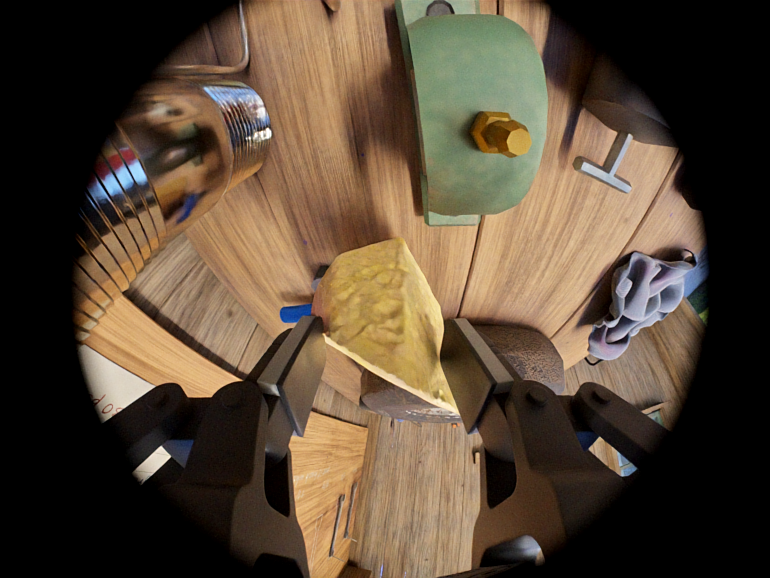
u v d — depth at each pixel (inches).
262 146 3.61
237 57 2.19
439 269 6.53
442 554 19.85
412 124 3.50
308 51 2.34
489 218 4.93
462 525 24.00
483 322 8.56
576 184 3.58
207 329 8.07
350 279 3.29
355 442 30.61
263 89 2.86
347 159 4.23
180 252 6.48
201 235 6.49
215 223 5.97
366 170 4.42
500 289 6.87
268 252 6.87
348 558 19.13
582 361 44.45
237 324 10.33
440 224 4.65
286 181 4.72
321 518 14.77
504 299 7.25
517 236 5.15
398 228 5.58
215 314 8.69
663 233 3.39
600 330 6.44
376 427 40.97
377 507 29.01
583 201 3.83
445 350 2.88
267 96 3.00
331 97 3.13
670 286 4.19
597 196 3.59
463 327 2.56
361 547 21.62
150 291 5.03
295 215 5.55
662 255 3.94
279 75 2.67
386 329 2.33
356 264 3.63
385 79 2.82
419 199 4.85
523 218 4.70
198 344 7.39
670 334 32.83
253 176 4.61
